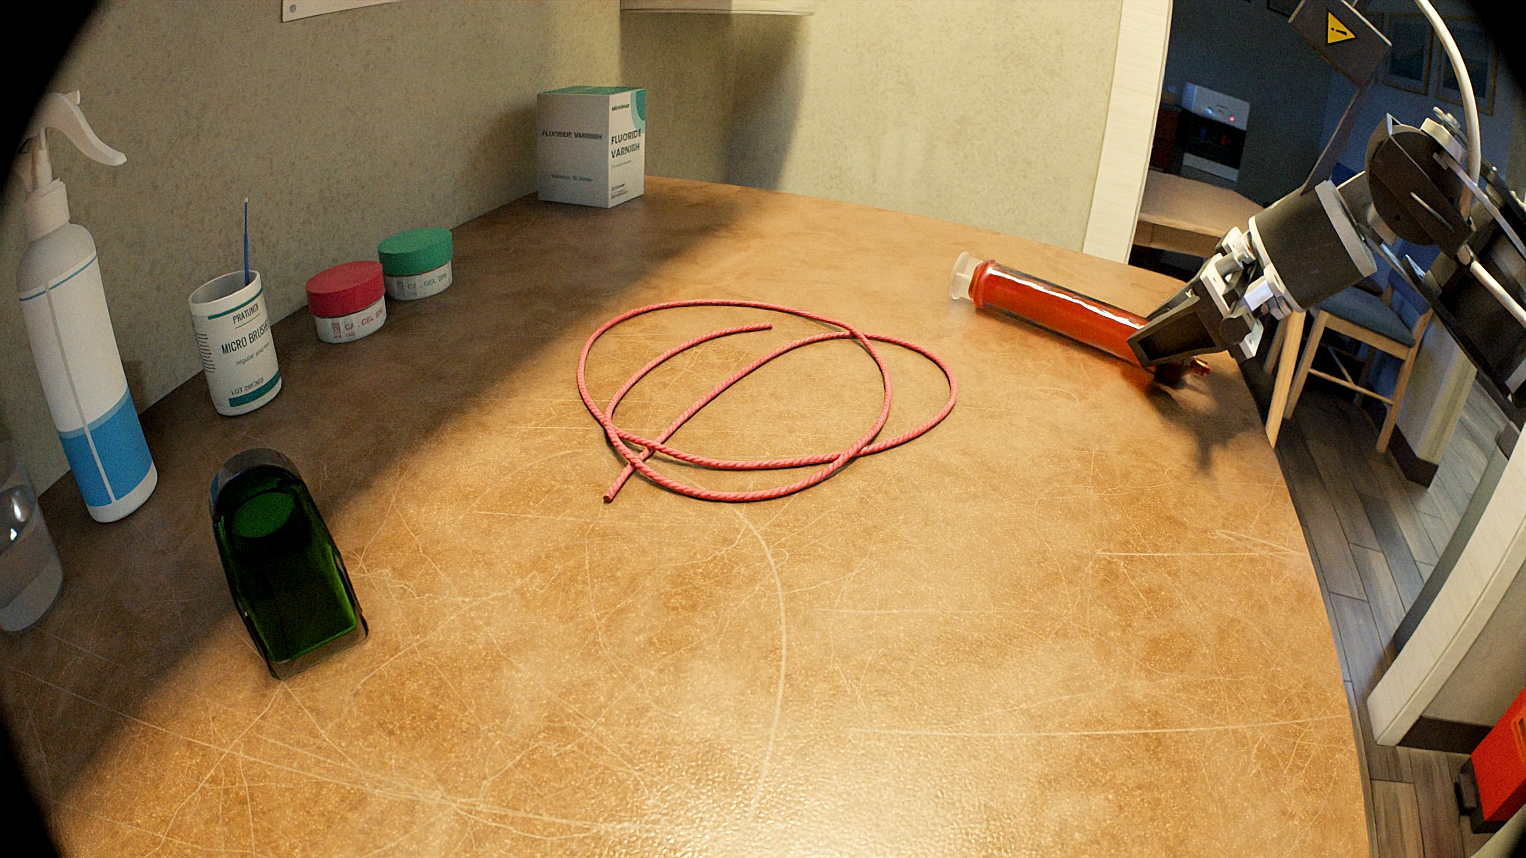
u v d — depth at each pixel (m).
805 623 0.232
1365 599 1.517
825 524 0.272
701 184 0.654
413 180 0.477
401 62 0.419
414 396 0.325
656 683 0.208
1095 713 0.205
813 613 0.235
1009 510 0.286
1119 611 0.241
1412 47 1.881
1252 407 0.381
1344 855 0.150
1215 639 0.230
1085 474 0.310
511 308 0.410
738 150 1.012
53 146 0.188
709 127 0.931
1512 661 0.915
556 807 0.170
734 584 0.244
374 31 0.382
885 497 0.288
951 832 0.172
